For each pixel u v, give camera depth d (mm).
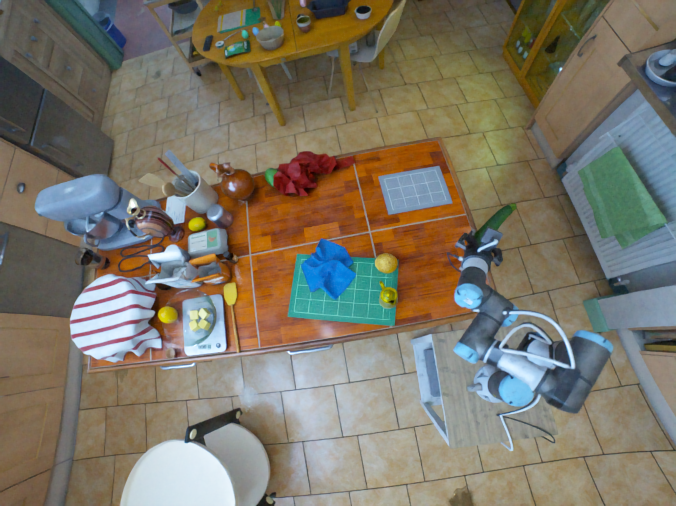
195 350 1074
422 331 1860
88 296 1069
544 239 1923
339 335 1043
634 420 1537
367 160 1241
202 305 1124
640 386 1581
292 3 1938
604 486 1469
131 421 1910
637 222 1260
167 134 2688
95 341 1013
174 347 1106
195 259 1060
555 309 1779
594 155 1550
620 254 1522
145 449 1841
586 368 552
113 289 1069
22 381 1675
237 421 1763
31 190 1936
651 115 1217
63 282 2054
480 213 2040
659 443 1496
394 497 1583
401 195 1169
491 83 2379
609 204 1394
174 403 1914
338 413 1776
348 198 1198
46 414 1757
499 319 689
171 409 1904
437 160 1200
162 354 1104
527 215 1989
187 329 1103
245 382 1902
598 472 1489
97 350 989
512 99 2302
